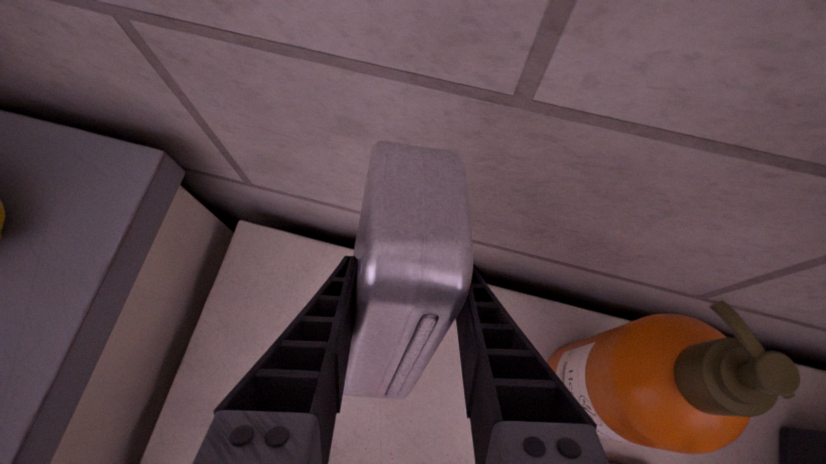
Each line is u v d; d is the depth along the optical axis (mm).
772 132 186
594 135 218
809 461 367
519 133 232
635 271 368
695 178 229
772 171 208
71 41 263
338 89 237
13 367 284
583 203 284
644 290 406
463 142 254
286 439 88
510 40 176
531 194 291
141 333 401
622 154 226
